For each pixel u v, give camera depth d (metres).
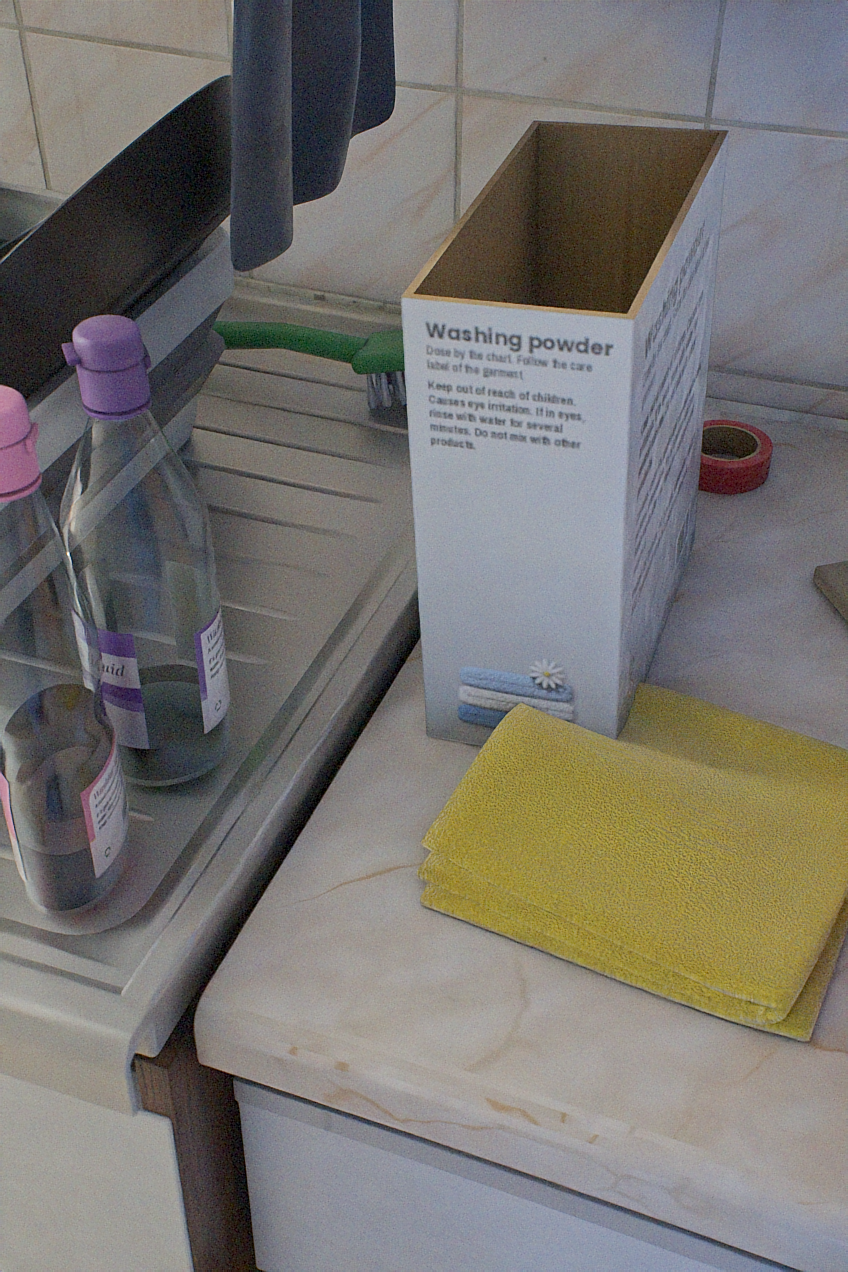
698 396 0.798
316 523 0.890
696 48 0.891
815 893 0.661
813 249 0.933
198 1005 0.637
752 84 0.892
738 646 0.816
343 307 1.063
